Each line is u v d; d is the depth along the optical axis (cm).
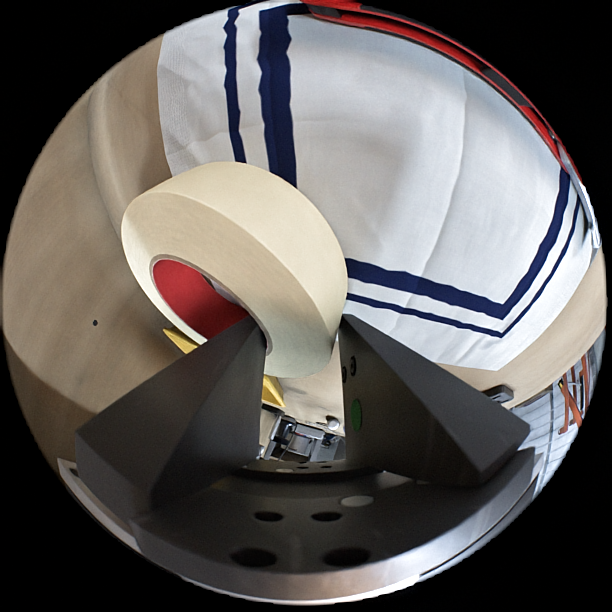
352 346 7.5
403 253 7.1
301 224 5.8
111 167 6.6
